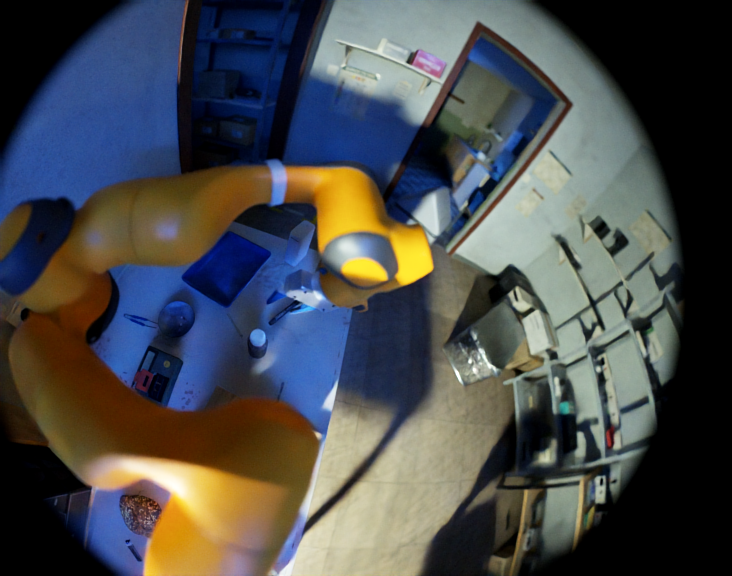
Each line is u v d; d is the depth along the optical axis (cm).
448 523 90.8
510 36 63.6
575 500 59.6
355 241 24.0
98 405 10.6
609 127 67.1
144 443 10.7
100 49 13.3
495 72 237.7
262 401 17.8
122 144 36.7
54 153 18.5
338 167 29.1
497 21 58.5
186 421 14.2
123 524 20.1
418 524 89.5
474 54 215.1
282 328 62.1
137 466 9.4
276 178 27.2
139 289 53.7
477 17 62.9
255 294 65.2
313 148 188.9
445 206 141.3
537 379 164.6
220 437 13.6
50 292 11.7
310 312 67.5
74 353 12.1
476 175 297.0
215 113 167.7
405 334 166.8
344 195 26.5
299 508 13.2
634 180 70.4
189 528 8.6
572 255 141.1
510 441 136.2
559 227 170.0
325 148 186.9
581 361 117.6
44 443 15.9
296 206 211.3
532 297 193.8
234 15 88.5
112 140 32.8
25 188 14.8
